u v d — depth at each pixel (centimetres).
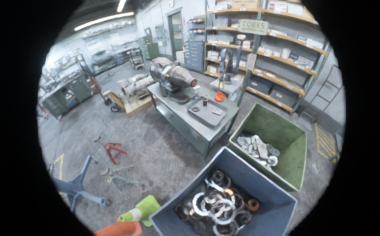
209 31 207.8
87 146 115.3
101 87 293.7
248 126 102.4
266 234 22.3
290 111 138.4
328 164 61.5
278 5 68.5
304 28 73.6
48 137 117.7
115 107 162.9
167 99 108.4
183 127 126.9
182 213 56.8
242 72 204.0
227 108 85.9
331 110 87.6
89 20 278.9
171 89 107.4
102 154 108.1
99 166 94.5
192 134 118.3
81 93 209.8
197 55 248.8
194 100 96.1
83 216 43.1
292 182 36.7
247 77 70.3
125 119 159.7
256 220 37.5
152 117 160.3
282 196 31.5
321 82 91.4
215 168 82.8
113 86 280.3
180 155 111.2
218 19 165.6
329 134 94.2
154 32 402.3
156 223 28.0
